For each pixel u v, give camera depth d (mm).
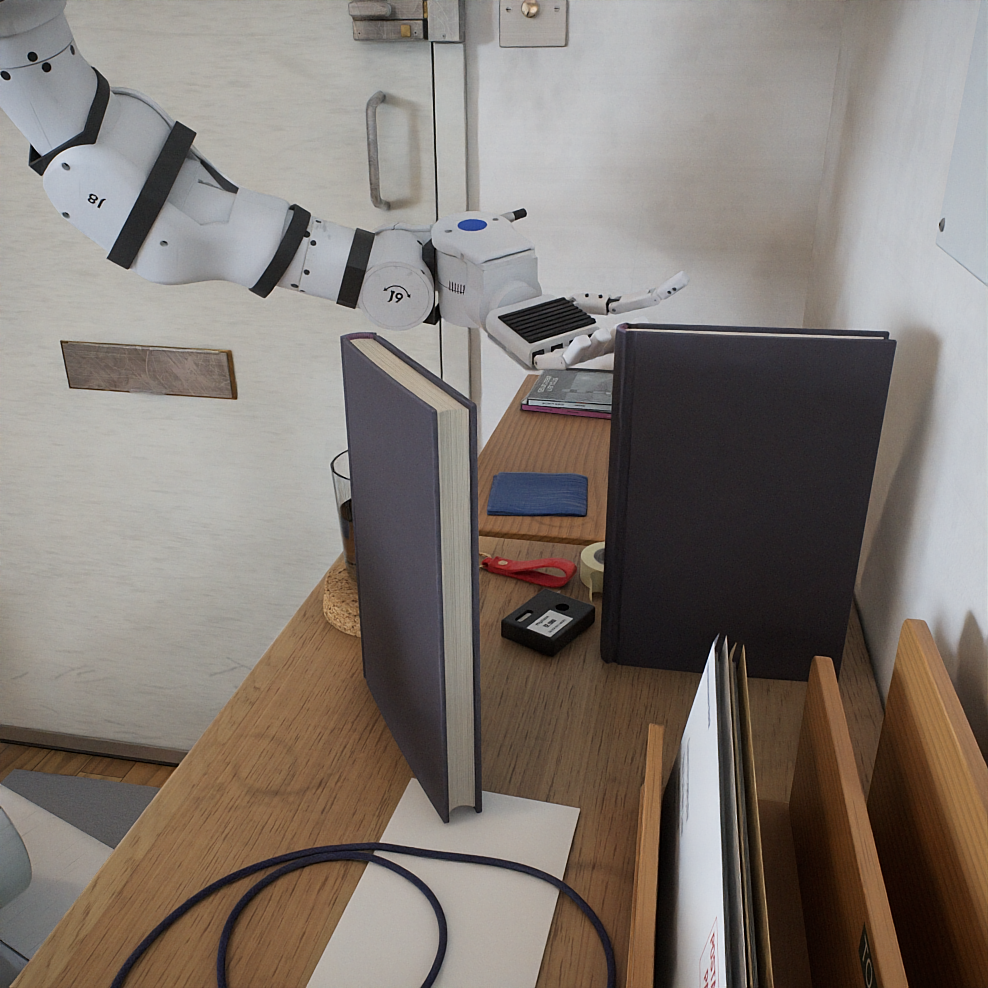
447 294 973
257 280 939
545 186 1274
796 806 491
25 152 1405
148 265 902
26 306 1508
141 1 1284
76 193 845
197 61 1301
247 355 1464
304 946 451
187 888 483
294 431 1501
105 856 1141
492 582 765
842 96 1076
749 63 1167
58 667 1810
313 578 1608
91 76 836
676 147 1221
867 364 550
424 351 1403
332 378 1451
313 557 1591
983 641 444
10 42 768
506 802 534
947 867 369
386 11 1173
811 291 1207
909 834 423
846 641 686
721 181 1227
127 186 839
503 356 1381
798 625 625
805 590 614
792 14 1137
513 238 928
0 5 728
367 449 533
